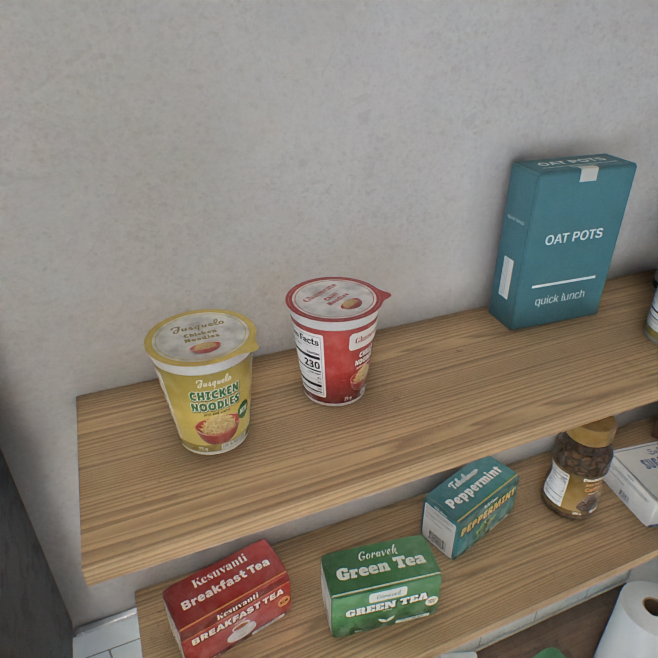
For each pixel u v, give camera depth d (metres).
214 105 0.491
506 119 0.614
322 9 0.488
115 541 0.417
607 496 0.874
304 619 0.702
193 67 0.470
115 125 0.468
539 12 0.569
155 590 0.736
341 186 0.576
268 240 0.573
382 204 0.605
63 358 0.548
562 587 0.739
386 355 0.634
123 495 0.456
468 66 0.567
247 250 0.569
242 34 0.473
